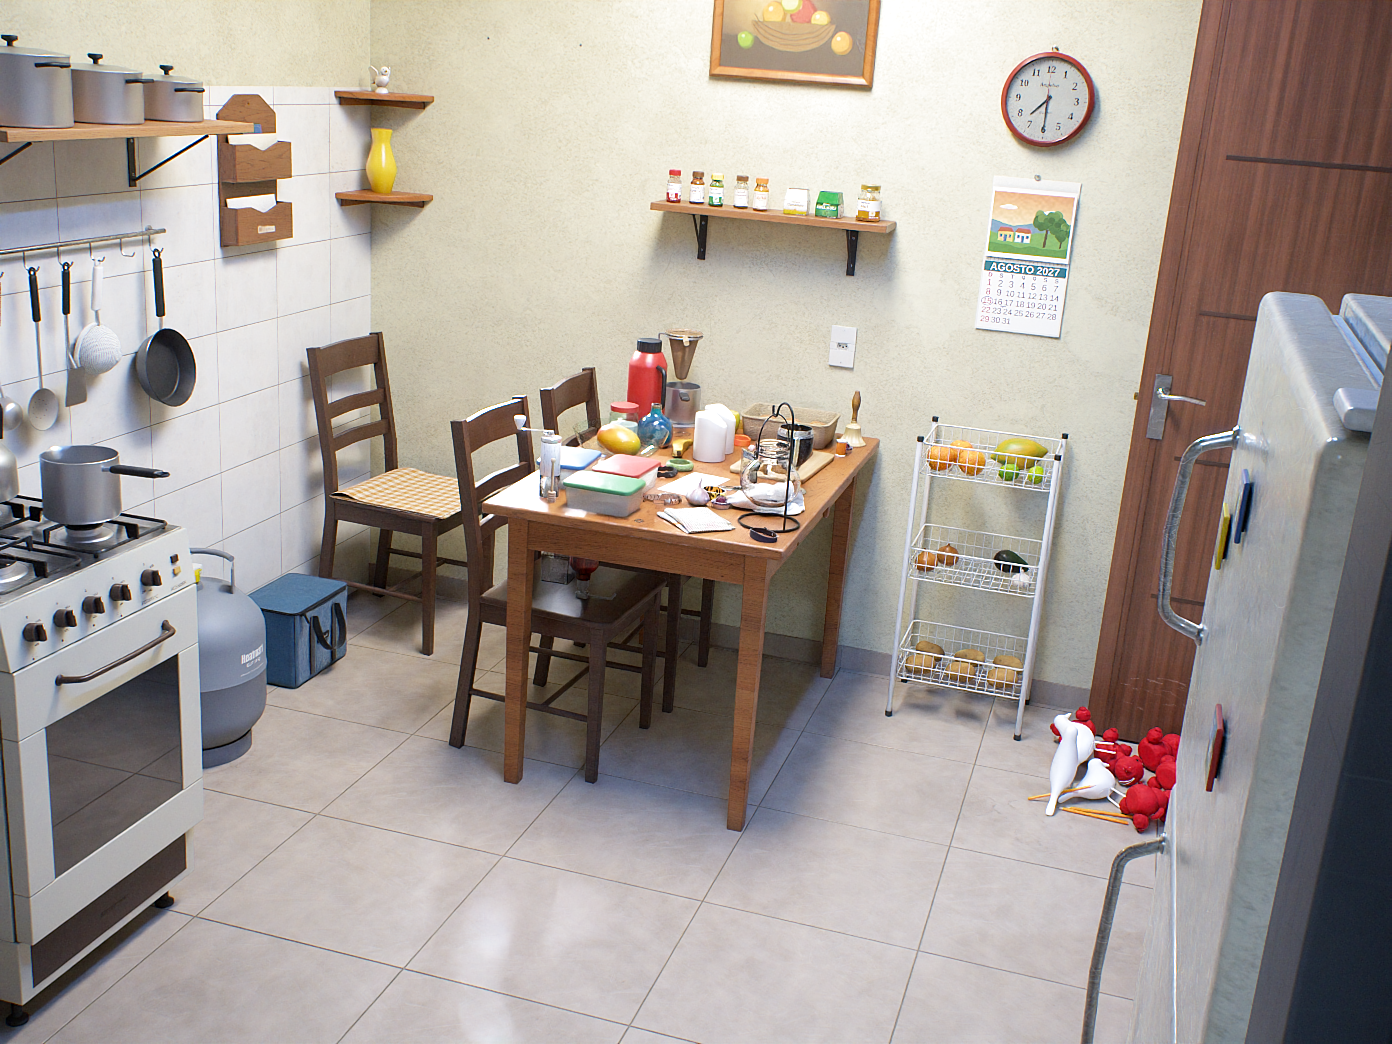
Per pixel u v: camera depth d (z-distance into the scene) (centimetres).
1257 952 81.2
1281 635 77.2
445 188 472.1
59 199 345.9
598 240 461.7
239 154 399.7
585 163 456.3
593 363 473.2
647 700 419.2
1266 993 28.3
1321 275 386.0
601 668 378.6
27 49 301.5
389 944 313.9
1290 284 388.9
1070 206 416.4
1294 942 18.4
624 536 356.7
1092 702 435.9
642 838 363.2
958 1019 302.6
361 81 465.0
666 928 326.6
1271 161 382.7
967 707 452.1
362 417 497.2
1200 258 394.4
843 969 316.5
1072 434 434.7
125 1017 285.5
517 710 378.9
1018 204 420.4
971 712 448.8
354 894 331.2
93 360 356.8
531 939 319.1
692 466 399.3
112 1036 280.0
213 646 369.9
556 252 466.8
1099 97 408.2
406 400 496.5
